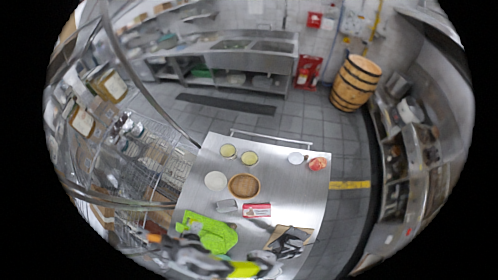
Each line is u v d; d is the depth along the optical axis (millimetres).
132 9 1278
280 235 353
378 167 1163
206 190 536
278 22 1569
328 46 1675
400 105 1132
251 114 1861
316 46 1741
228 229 373
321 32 1523
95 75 161
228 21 1683
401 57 1216
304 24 1496
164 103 2047
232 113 1877
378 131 1382
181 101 2069
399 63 1321
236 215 449
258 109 1931
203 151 694
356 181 1105
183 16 1628
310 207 463
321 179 566
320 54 1835
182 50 1655
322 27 1449
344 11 1051
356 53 1589
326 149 1456
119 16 1300
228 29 1793
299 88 2218
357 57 1446
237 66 1651
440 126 495
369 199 883
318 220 401
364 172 1164
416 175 430
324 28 1451
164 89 2332
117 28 1576
